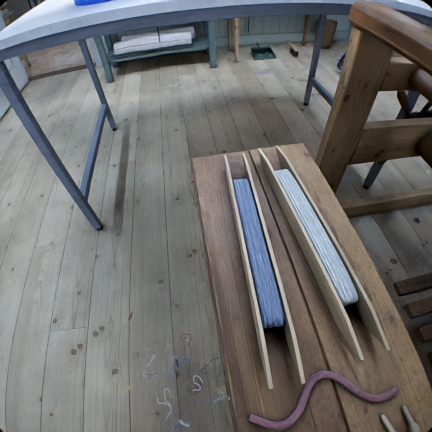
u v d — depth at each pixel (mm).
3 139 1877
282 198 524
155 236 1239
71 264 1167
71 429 767
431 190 1211
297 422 318
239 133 1705
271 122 1766
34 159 1676
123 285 1093
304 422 318
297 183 537
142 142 1702
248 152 660
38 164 1638
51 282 1114
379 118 1759
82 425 777
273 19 2517
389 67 645
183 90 2117
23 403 810
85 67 2617
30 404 810
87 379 871
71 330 982
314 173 601
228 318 412
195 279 1094
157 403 821
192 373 877
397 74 664
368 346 370
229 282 449
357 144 865
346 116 763
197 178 610
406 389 327
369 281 434
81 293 1078
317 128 1702
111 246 1217
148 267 1140
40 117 2030
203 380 862
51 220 1335
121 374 881
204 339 946
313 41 2739
